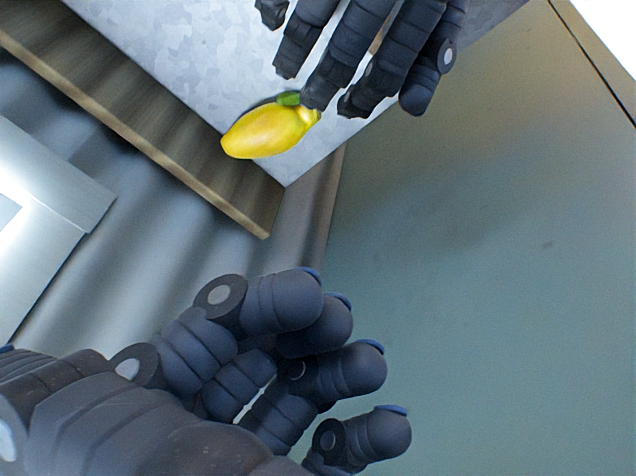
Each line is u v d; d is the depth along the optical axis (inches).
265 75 19.78
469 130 21.96
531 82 20.37
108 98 18.28
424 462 13.02
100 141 18.82
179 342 5.30
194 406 5.83
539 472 10.48
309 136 21.67
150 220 19.27
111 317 16.19
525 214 15.87
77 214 16.22
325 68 11.19
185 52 19.64
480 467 11.66
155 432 3.26
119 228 17.42
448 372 14.32
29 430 3.46
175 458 2.89
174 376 5.17
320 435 6.82
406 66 11.14
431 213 20.19
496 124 20.53
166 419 3.42
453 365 14.34
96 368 4.14
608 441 9.81
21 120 16.82
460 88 25.30
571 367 11.42
